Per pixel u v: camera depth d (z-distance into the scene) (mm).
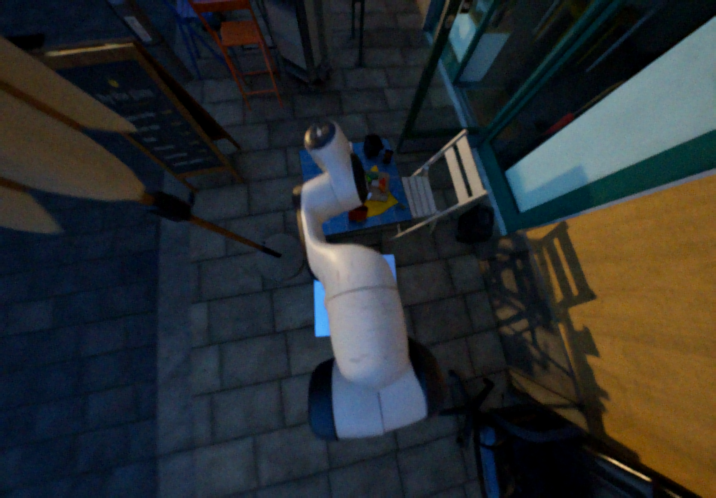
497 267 1455
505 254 1357
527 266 1196
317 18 1393
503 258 1382
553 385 1134
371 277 203
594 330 905
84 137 283
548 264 1083
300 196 339
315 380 227
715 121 702
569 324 1017
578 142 1150
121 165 317
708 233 559
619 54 2564
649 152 881
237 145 1689
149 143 1166
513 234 1261
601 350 887
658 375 710
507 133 2029
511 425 866
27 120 218
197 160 1358
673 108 791
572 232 935
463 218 1680
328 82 1957
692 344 620
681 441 672
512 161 1789
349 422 198
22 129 211
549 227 1043
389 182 967
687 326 626
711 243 557
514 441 941
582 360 976
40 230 304
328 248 252
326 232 886
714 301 567
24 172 231
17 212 265
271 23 1516
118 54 797
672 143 811
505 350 1501
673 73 772
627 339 788
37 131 224
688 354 632
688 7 2074
